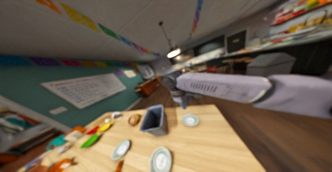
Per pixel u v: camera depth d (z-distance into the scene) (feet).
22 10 2.216
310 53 3.785
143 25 4.662
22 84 3.567
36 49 3.712
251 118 2.972
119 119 2.283
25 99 3.514
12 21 2.380
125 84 9.274
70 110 4.628
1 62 3.135
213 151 0.794
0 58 3.137
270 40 9.297
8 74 3.361
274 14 9.609
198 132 1.052
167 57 16.617
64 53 4.708
